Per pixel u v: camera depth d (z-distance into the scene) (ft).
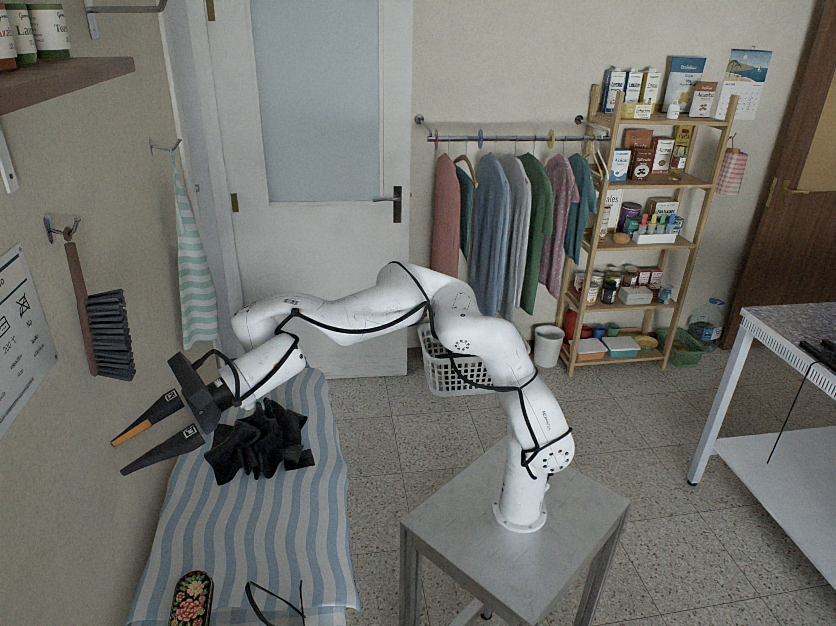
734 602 6.265
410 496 7.642
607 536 4.100
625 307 9.712
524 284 8.620
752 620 6.064
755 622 6.042
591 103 8.752
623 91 8.570
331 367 9.896
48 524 2.521
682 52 8.712
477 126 8.807
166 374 4.484
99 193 3.328
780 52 8.938
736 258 10.795
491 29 8.143
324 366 9.868
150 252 4.244
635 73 8.377
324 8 7.228
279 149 8.037
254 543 3.504
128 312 3.719
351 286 9.177
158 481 4.120
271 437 4.232
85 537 2.882
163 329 4.472
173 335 4.743
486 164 8.308
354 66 7.618
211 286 5.075
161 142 4.653
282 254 8.766
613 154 8.305
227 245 8.717
